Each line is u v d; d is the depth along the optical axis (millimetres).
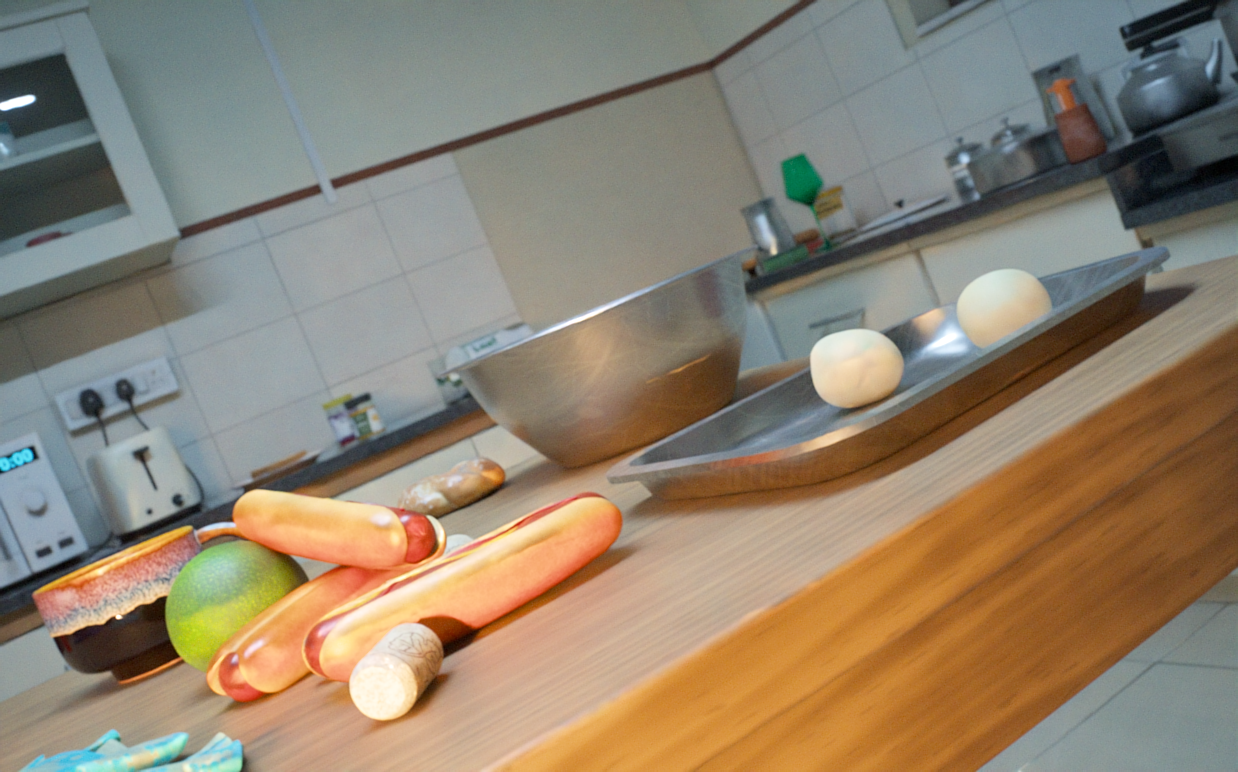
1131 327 578
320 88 3099
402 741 393
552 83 3396
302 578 635
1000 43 2741
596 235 3398
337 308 3042
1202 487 525
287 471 2515
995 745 456
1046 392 516
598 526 528
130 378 2773
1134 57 2473
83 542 2372
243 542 629
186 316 2878
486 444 2621
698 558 478
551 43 3410
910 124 3067
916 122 3047
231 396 2902
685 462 564
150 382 2791
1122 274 587
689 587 441
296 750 433
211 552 616
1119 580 495
